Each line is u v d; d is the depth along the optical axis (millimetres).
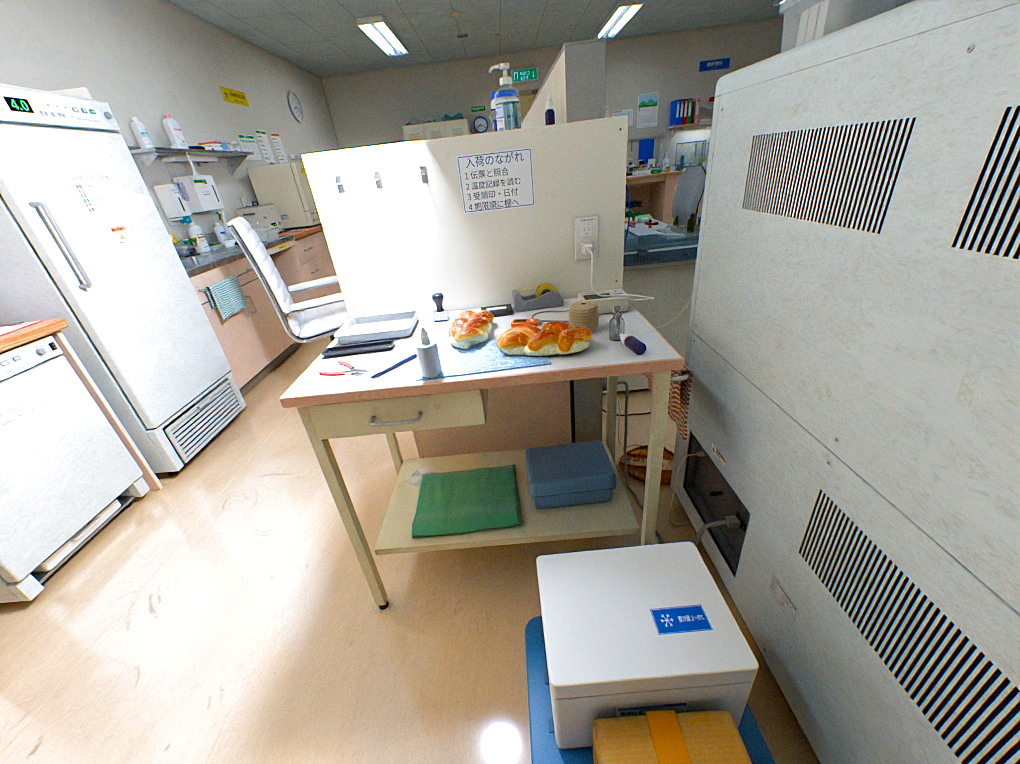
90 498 1640
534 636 1021
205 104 3401
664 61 5713
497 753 957
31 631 1369
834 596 748
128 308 1811
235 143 3542
